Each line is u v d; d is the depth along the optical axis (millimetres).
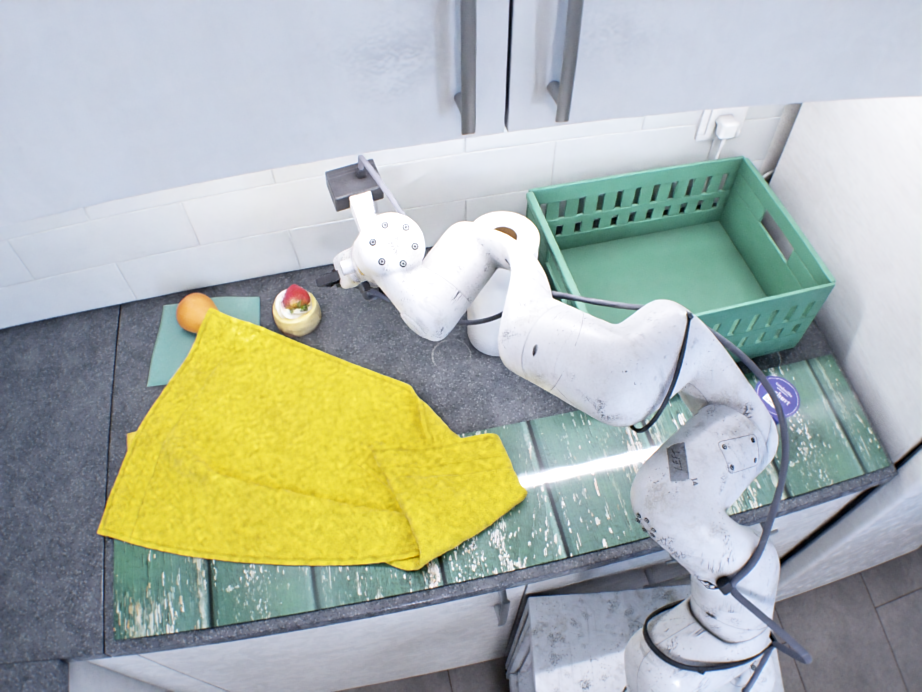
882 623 1648
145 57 467
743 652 603
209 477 942
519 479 965
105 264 1080
